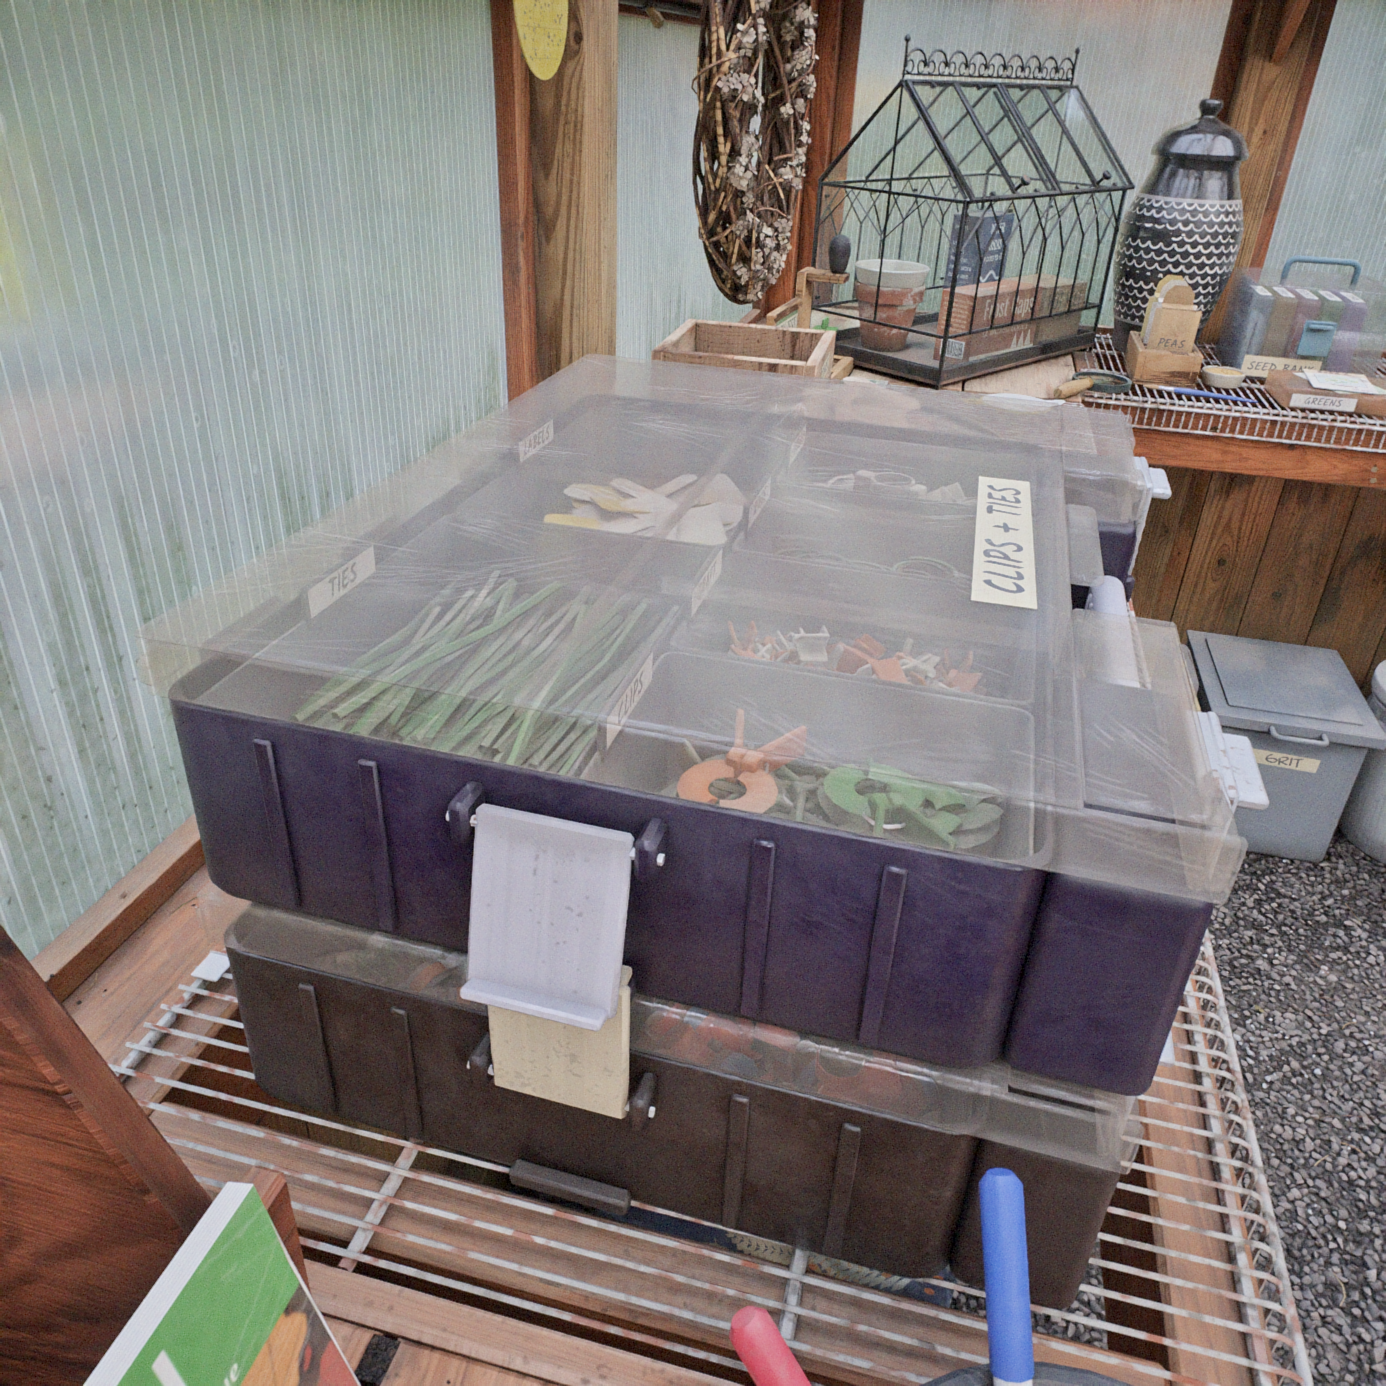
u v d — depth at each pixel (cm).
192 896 61.9
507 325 98.1
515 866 34.6
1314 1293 126.0
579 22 88.1
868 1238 40.8
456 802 34.4
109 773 58.0
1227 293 192.5
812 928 34.7
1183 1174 47.4
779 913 34.7
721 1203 42.3
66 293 50.4
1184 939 31.5
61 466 51.7
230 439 63.5
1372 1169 140.5
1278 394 163.6
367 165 72.9
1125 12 182.9
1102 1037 33.9
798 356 128.4
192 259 58.1
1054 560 47.5
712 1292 42.1
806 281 159.4
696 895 35.3
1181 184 170.2
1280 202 188.4
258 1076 47.1
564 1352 38.5
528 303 98.0
